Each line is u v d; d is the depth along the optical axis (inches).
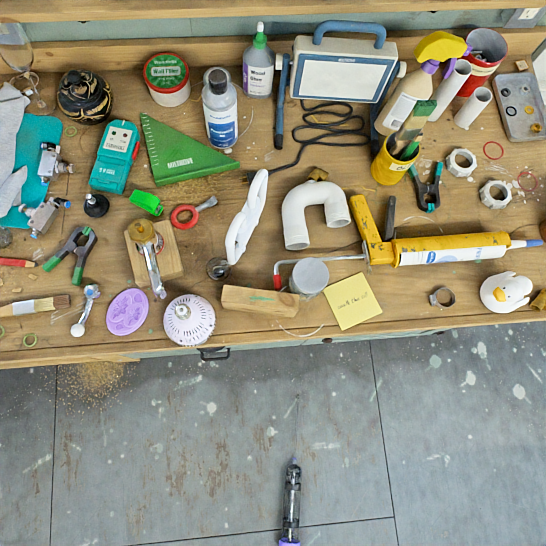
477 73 36.85
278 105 37.62
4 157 35.56
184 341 31.40
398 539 61.89
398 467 64.39
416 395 67.24
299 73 32.07
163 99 37.13
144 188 35.97
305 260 31.05
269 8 28.38
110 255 34.34
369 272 33.59
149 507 61.42
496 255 34.25
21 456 62.36
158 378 66.07
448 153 38.21
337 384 67.10
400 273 35.09
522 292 32.27
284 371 67.24
